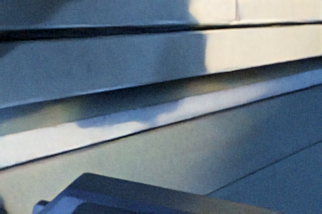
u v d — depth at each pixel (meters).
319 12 0.217
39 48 0.110
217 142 0.350
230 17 0.165
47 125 0.241
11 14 0.103
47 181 0.241
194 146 0.330
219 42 0.162
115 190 0.111
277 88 0.409
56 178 0.245
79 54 0.118
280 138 0.423
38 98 0.111
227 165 0.363
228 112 0.357
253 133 0.387
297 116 0.443
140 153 0.290
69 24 0.115
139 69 0.135
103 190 0.108
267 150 0.407
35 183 0.235
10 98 0.105
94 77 0.123
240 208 0.118
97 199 0.103
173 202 0.110
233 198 0.375
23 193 0.231
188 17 0.148
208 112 0.338
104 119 0.265
